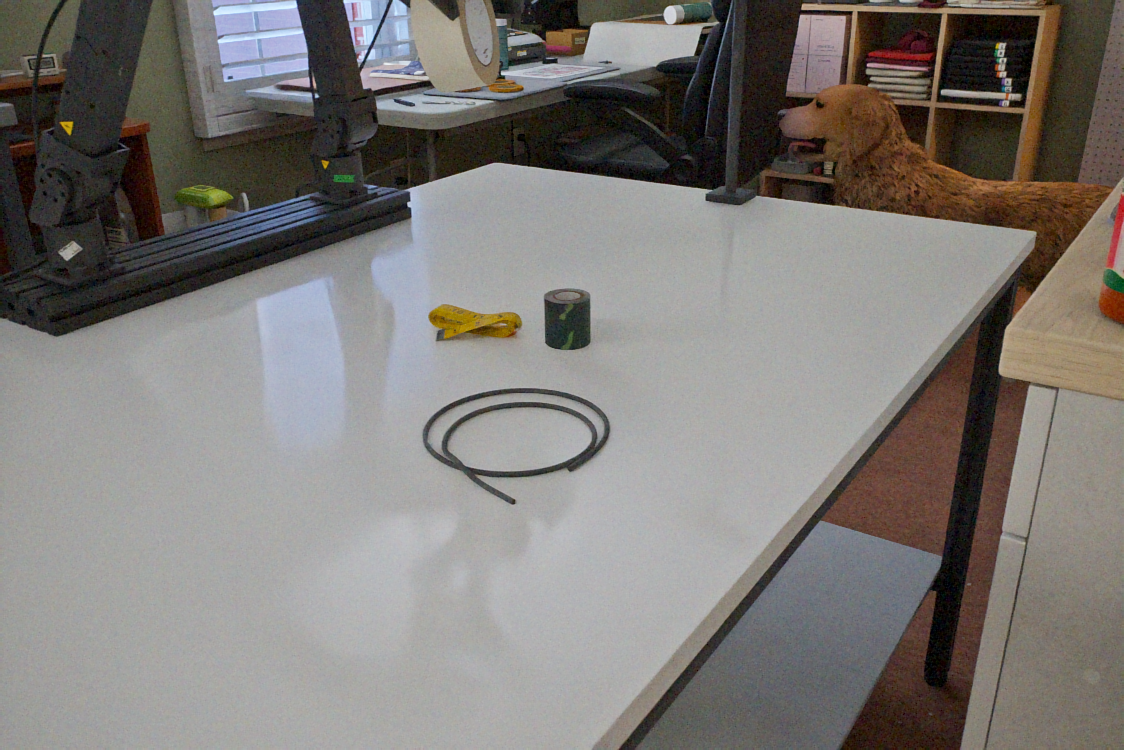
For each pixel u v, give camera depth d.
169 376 0.984
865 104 2.651
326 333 1.082
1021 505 0.733
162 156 2.922
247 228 1.326
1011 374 0.700
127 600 0.651
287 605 0.643
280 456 0.828
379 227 1.464
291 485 0.784
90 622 0.631
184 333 1.090
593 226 1.454
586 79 3.165
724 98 2.735
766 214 1.497
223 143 3.064
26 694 0.571
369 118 1.418
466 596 0.648
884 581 1.567
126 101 1.075
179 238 1.288
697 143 2.792
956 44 3.301
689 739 1.269
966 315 1.103
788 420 0.871
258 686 0.574
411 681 0.575
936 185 2.640
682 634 0.609
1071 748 0.777
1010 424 2.553
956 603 1.603
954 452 2.424
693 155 2.799
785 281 1.212
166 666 0.591
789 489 0.764
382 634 0.615
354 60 1.396
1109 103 3.332
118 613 0.639
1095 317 0.703
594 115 4.560
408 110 2.676
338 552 0.697
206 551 0.701
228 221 1.367
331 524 0.731
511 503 0.748
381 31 3.634
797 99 3.938
